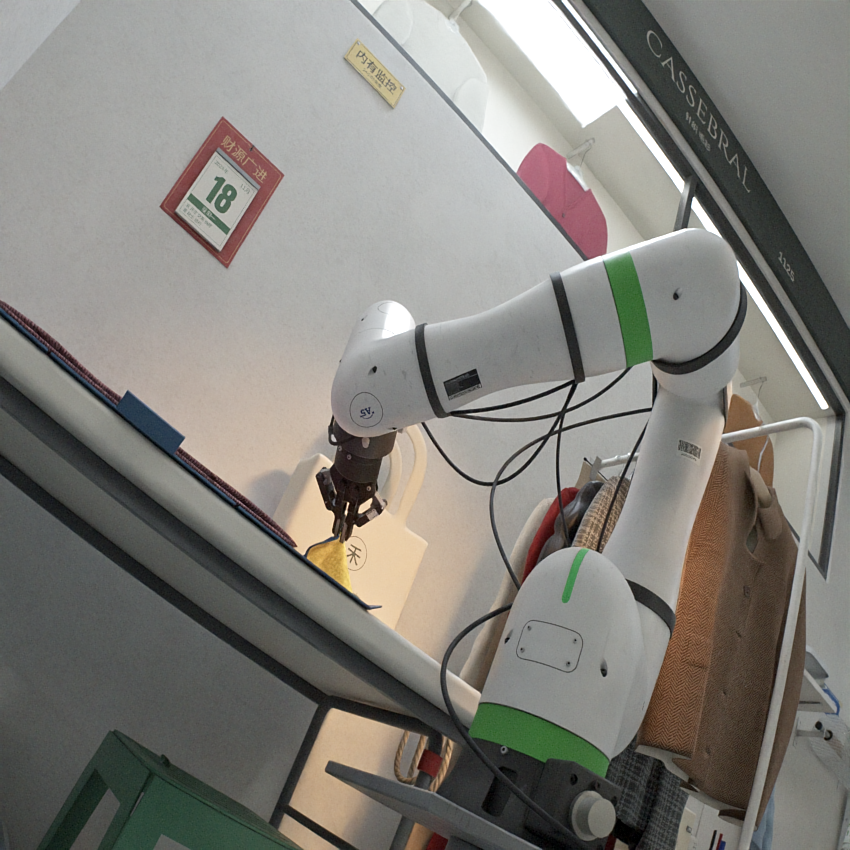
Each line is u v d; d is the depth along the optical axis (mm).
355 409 914
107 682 1292
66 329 1342
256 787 1418
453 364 880
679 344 824
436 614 1718
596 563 654
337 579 1189
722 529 1261
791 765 2542
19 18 1167
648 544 843
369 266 1753
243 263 1571
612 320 814
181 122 1532
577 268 853
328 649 915
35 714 1210
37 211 1336
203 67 1579
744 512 1352
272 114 1663
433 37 2398
